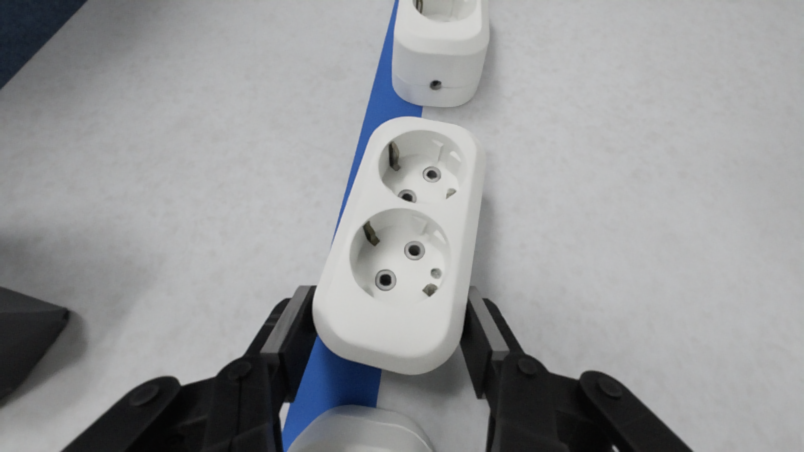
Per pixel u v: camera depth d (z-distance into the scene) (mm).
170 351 122
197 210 148
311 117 174
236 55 195
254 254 139
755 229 148
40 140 165
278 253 140
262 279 135
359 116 175
